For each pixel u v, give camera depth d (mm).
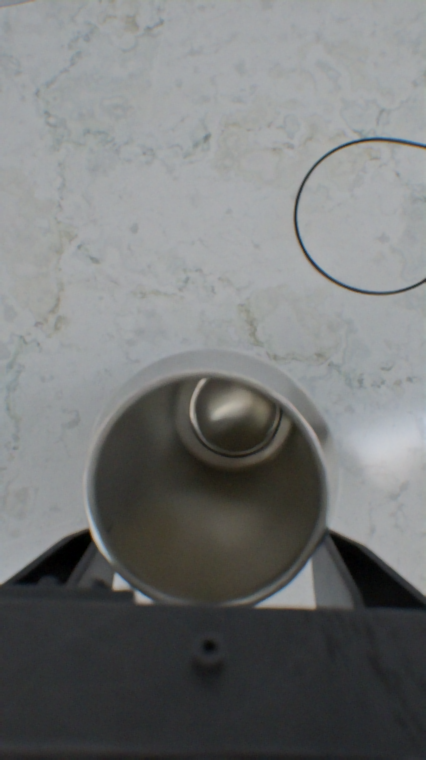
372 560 130
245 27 590
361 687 68
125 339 562
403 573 527
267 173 572
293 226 566
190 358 128
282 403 115
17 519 548
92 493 120
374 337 550
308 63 582
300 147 574
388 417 542
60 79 593
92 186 580
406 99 574
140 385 126
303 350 552
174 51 591
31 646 73
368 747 62
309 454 196
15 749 61
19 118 591
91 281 569
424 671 70
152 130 583
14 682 68
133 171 579
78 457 552
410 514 532
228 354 128
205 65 587
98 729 63
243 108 581
